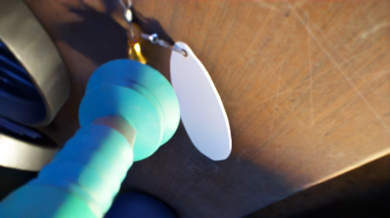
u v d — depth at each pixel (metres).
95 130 0.072
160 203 0.274
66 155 0.064
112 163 0.070
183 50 0.103
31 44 0.118
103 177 0.065
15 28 0.111
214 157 0.143
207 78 0.105
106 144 0.069
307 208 1.940
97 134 0.072
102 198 0.063
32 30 0.117
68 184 0.055
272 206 2.133
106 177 0.066
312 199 1.808
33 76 0.123
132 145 0.086
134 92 0.083
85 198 0.056
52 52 0.129
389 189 1.422
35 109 0.183
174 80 0.115
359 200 1.610
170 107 0.098
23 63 0.117
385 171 1.321
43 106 0.182
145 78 0.092
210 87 0.108
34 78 0.124
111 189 0.069
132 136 0.081
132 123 0.086
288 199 1.936
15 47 0.113
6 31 0.109
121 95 0.083
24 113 0.184
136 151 0.093
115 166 0.071
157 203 0.271
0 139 0.151
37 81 0.126
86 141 0.068
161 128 0.089
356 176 1.436
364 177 1.418
